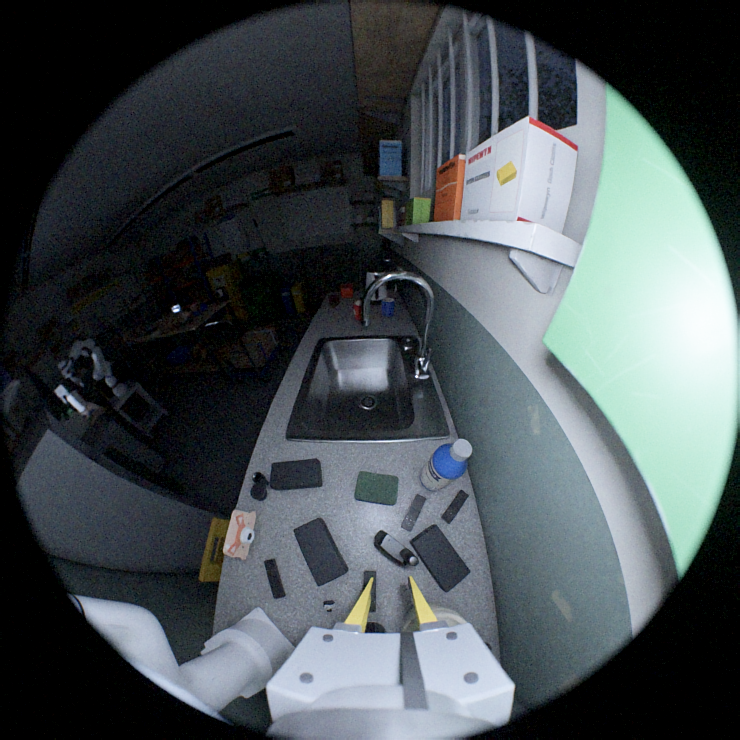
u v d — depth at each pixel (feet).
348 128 3.441
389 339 2.684
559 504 0.417
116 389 2.838
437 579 0.643
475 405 1.227
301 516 1.042
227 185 5.639
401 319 3.189
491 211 0.449
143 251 6.518
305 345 2.653
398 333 2.818
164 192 3.021
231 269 8.353
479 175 0.432
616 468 0.231
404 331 2.863
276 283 9.855
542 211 0.308
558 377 0.527
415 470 1.298
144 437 3.990
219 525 1.552
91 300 3.522
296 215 7.602
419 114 1.284
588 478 0.326
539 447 0.602
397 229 2.120
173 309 5.363
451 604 0.560
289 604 0.576
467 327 1.316
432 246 1.846
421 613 0.204
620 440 0.239
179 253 6.729
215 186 5.312
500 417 0.926
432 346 2.205
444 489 1.162
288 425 1.617
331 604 0.581
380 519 1.039
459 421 1.483
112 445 1.877
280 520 1.004
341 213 7.726
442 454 0.921
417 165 1.977
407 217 1.795
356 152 5.433
